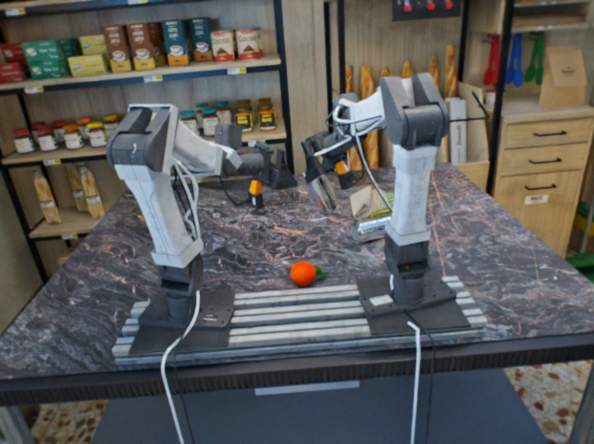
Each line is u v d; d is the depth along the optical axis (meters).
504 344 0.863
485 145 1.986
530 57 2.214
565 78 1.937
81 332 0.995
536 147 1.966
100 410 1.753
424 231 0.859
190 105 2.206
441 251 1.198
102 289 1.154
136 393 0.865
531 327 0.896
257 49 1.855
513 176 2.021
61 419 1.725
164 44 1.995
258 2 2.023
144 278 1.189
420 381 1.470
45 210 2.130
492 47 2.131
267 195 1.668
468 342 0.874
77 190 2.210
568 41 2.203
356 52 2.159
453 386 1.439
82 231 2.097
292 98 2.251
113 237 1.437
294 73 2.199
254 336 0.877
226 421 1.383
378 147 2.285
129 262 1.276
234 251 1.288
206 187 1.800
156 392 0.865
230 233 1.398
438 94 0.763
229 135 1.008
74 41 1.966
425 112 0.744
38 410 1.754
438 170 1.773
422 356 0.852
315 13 2.085
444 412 1.350
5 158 1.949
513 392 1.397
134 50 1.821
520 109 2.005
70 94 2.149
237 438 1.324
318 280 1.116
